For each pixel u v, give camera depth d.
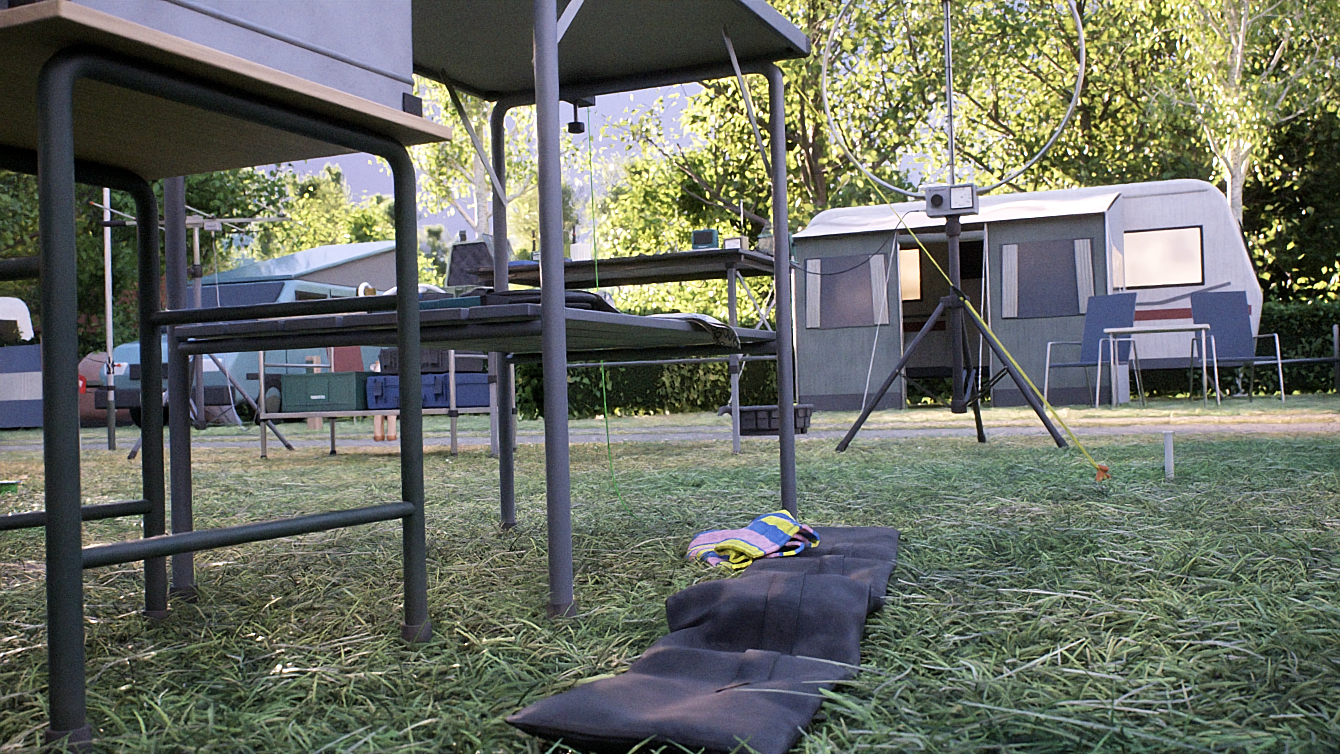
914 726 0.720
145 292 1.209
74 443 0.763
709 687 0.867
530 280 5.054
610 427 9.765
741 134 21.289
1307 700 0.801
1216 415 7.935
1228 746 0.666
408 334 1.087
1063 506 2.095
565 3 1.569
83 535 2.091
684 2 1.579
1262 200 34.737
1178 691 0.796
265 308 1.153
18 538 2.110
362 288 4.941
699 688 0.863
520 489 2.832
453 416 4.781
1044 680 0.896
